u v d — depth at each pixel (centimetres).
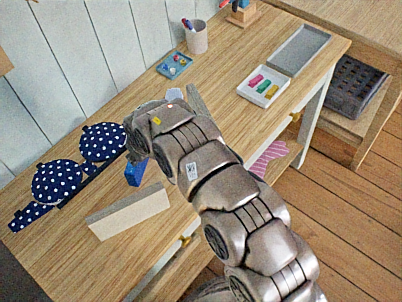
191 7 116.7
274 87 106.4
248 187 45.6
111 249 84.4
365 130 164.1
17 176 97.3
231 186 45.3
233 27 124.4
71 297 79.1
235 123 101.9
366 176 173.4
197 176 46.9
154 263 83.1
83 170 96.6
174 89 109.4
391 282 146.1
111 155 97.5
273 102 105.1
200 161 47.4
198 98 94.1
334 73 182.7
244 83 108.5
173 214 88.1
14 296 127.3
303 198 169.5
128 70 109.3
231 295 98.6
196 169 47.1
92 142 98.5
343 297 144.6
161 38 113.3
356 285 146.7
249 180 46.5
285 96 106.0
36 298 139.2
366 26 120.2
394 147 181.0
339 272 150.2
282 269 43.9
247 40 120.4
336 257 153.6
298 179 175.0
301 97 105.7
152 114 54.3
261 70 112.0
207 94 108.6
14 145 91.3
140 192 80.2
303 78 109.4
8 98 83.0
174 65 115.9
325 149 183.2
